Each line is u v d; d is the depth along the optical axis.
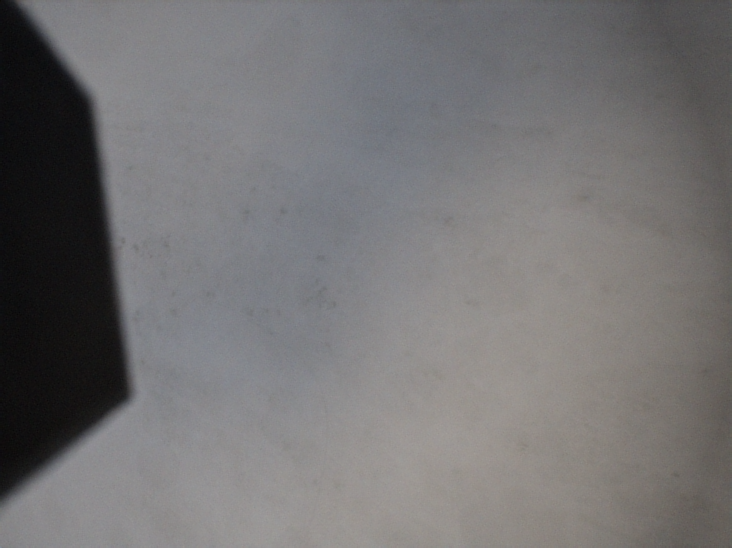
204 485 0.299
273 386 0.277
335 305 0.260
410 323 0.240
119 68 0.355
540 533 0.207
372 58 0.256
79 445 0.359
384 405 0.244
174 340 0.317
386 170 0.249
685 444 0.185
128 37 0.352
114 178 0.353
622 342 0.196
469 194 0.228
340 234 0.261
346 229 0.259
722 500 0.179
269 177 0.285
